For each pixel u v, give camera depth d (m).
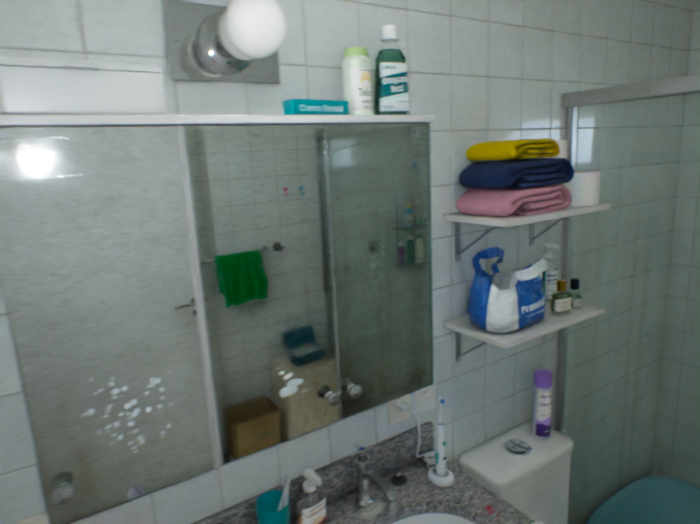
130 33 0.932
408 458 1.478
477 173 1.352
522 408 1.794
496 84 1.479
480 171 1.350
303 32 1.121
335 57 1.174
